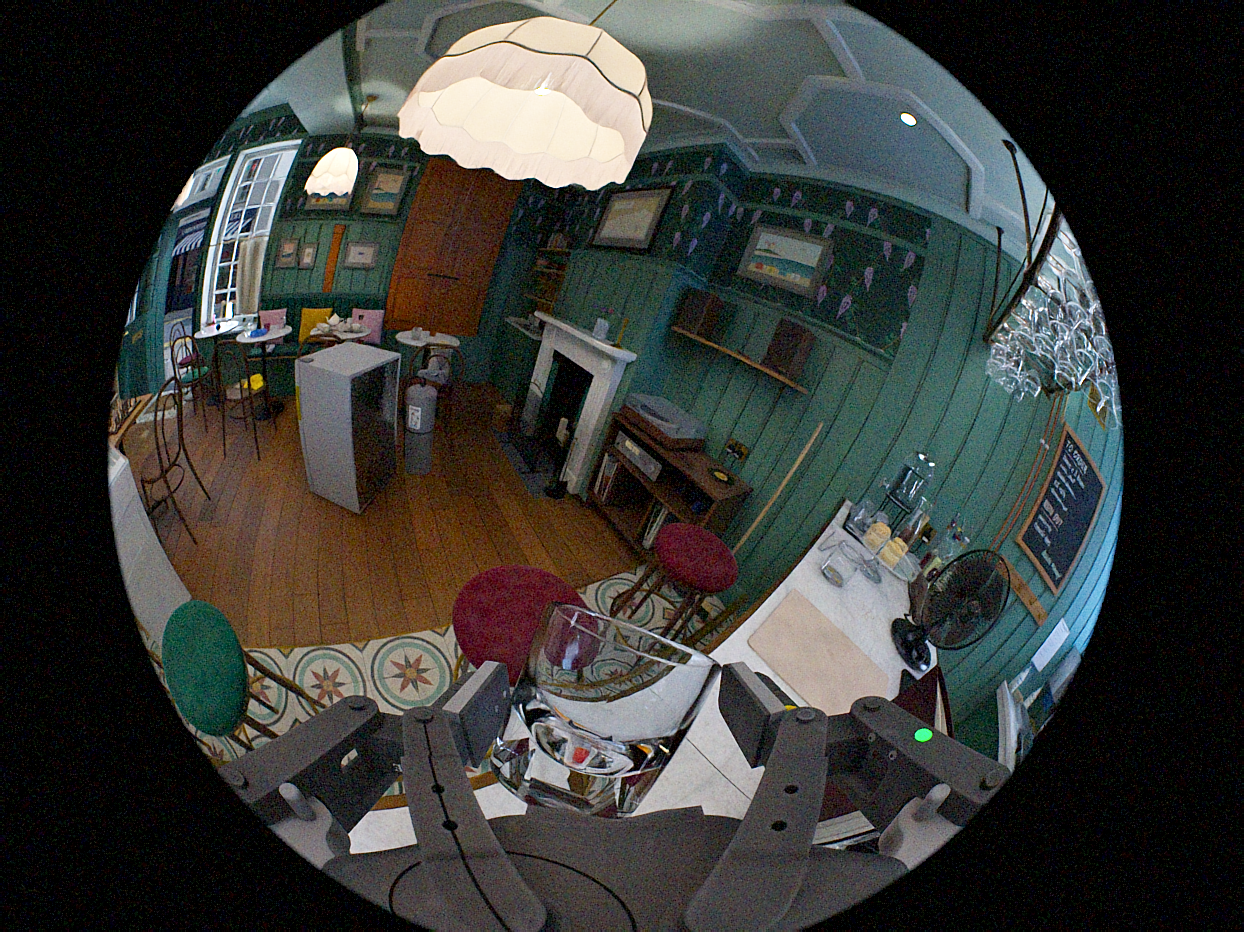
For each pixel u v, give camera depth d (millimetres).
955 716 523
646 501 2354
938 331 876
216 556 580
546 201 2877
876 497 1215
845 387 1320
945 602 354
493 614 607
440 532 1617
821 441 1445
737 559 1848
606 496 2111
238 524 818
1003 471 643
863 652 424
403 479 1836
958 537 673
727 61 513
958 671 647
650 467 1845
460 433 2602
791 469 1512
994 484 687
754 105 792
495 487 2167
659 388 2220
